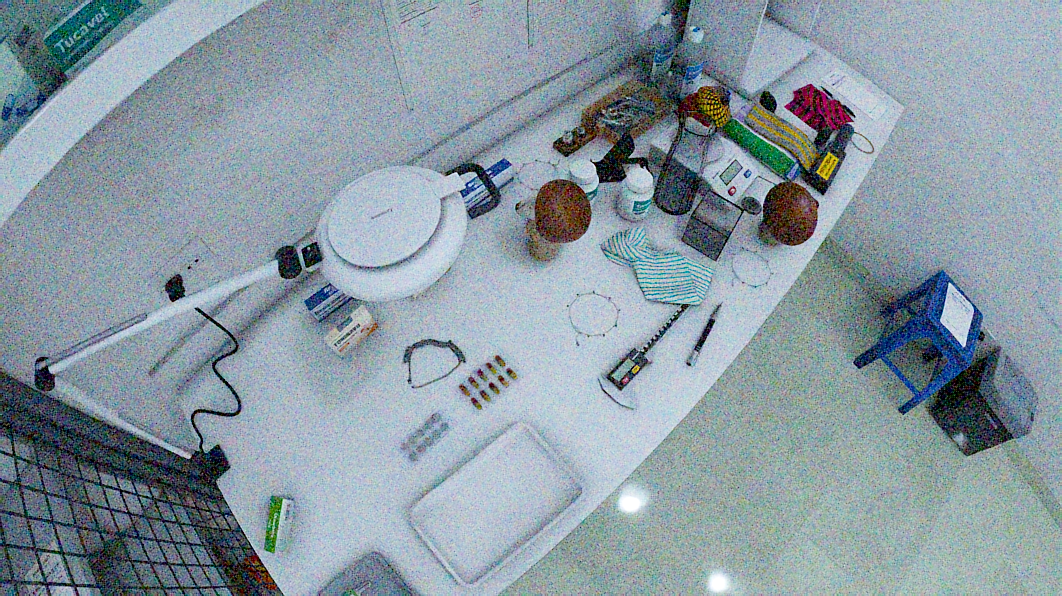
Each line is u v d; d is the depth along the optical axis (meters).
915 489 1.347
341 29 0.553
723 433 1.518
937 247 1.326
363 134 0.724
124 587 0.401
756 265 0.822
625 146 0.864
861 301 1.740
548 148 0.957
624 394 0.711
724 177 0.868
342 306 0.795
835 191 0.913
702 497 1.420
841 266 1.809
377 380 0.733
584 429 0.695
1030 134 0.764
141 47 0.169
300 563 0.592
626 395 0.710
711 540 1.350
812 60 1.169
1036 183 0.821
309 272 0.821
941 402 1.438
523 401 0.717
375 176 0.467
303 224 0.757
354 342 0.750
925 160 1.185
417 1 0.601
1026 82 0.689
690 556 1.330
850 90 1.106
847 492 1.381
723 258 0.830
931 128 1.094
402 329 0.774
